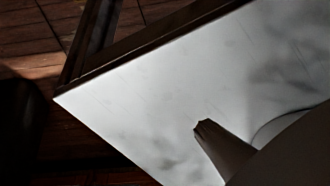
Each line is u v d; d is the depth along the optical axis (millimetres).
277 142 57
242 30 387
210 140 155
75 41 552
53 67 1647
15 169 1493
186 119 495
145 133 523
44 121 1763
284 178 50
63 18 1454
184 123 501
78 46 541
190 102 471
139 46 440
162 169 586
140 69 436
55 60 1616
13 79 1720
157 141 535
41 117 1740
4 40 1556
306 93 445
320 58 406
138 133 525
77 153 2117
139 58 424
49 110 1861
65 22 1467
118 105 485
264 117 481
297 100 454
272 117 480
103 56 477
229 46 403
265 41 395
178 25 417
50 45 1557
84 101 484
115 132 527
